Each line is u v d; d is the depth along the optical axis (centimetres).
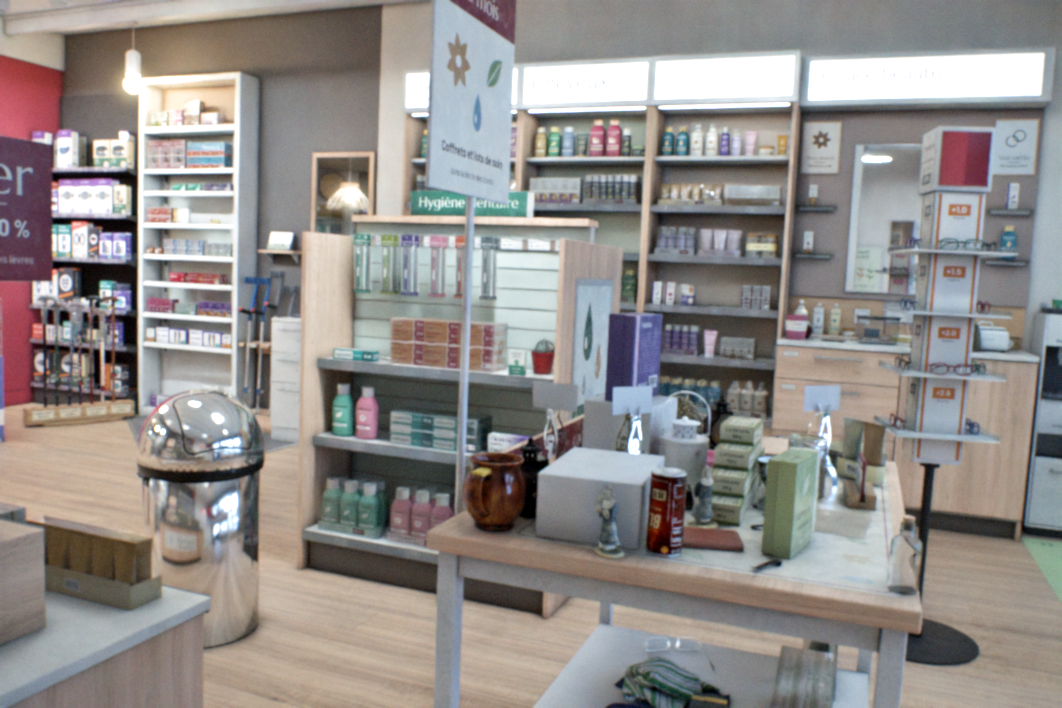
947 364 272.2
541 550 124.4
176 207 637.1
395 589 315.0
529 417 326.1
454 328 312.2
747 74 450.8
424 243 335.9
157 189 636.4
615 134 494.9
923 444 275.6
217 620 259.8
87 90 664.2
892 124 454.7
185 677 163.4
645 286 483.8
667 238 482.7
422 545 314.4
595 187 494.0
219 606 259.8
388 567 320.1
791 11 471.2
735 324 492.5
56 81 667.3
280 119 599.7
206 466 252.0
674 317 505.1
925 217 278.3
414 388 343.4
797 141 464.8
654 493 123.5
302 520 328.8
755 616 115.6
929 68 430.3
